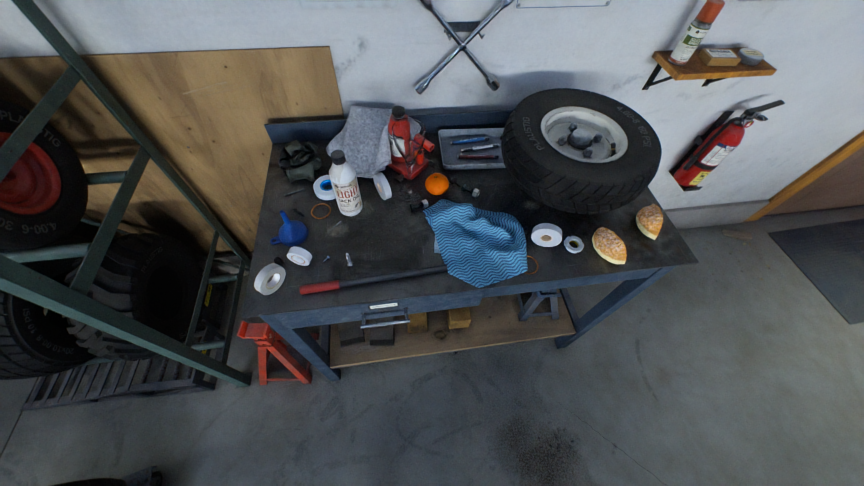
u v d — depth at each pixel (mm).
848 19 1046
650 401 1482
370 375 1501
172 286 1398
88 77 798
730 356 1607
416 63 964
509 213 936
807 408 1488
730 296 1788
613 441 1390
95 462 1289
